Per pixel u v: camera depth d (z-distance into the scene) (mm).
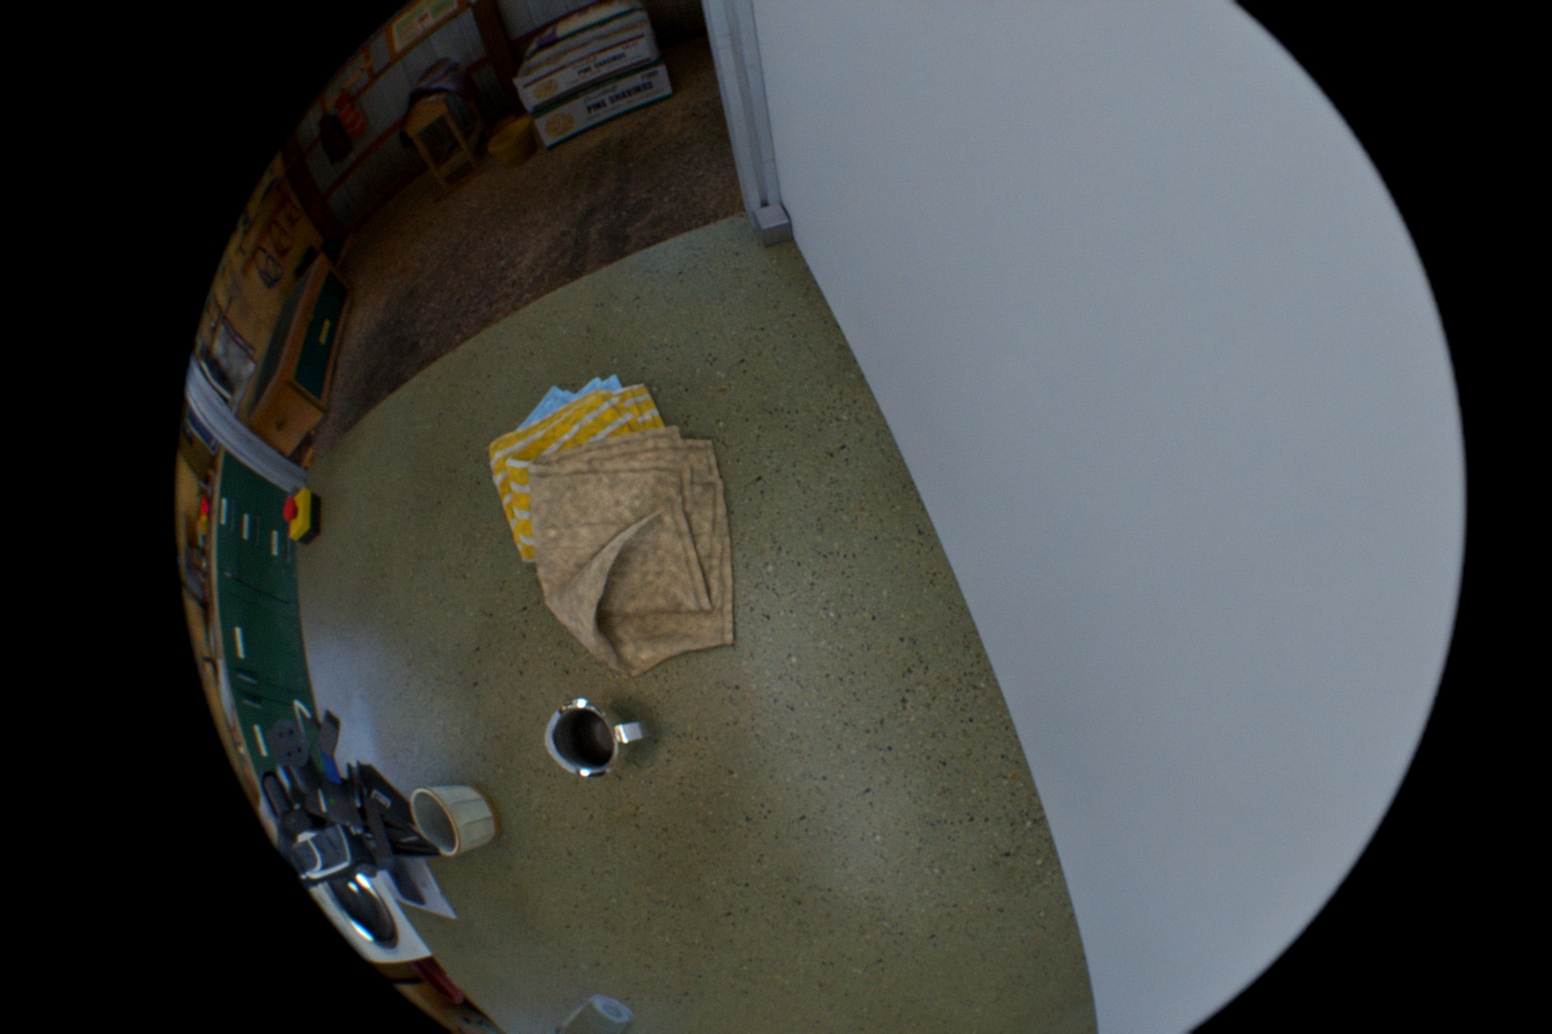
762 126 478
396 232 2017
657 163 1850
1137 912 221
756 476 532
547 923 385
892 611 488
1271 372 91
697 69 2153
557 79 1591
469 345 614
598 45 1507
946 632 479
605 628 485
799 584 499
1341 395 66
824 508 519
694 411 556
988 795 429
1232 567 129
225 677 395
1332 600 81
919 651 475
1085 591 245
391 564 524
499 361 599
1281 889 68
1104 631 234
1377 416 53
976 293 246
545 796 440
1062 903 379
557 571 470
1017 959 359
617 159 1893
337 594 514
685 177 1801
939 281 282
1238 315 96
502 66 1752
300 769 189
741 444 543
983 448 319
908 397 435
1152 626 188
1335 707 74
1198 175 84
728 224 638
